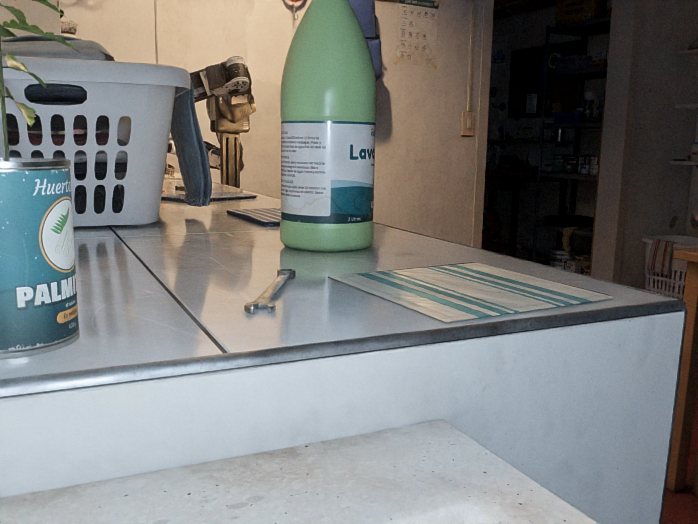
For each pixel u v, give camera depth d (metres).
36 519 0.329
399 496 0.359
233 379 0.394
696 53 3.760
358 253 0.759
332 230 0.749
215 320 0.470
